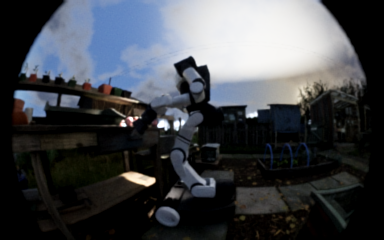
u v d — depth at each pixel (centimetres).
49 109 32.5
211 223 75.9
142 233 58.9
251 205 92.8
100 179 128.4
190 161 243.0
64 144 29.3
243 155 326.8
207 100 97.1
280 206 75.9
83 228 36.0
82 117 40.9
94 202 52.0
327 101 218.9
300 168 128.5
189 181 92.6
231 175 183.4
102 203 54.7
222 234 61.1
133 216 77.6
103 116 54.3
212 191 84.9
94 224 48.2
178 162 88.5
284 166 159.9
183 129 90.0
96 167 176.5
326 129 243.9
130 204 95.8
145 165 228.0
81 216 32.1
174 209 76.8
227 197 85.7
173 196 93.7
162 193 108.8
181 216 76.1
